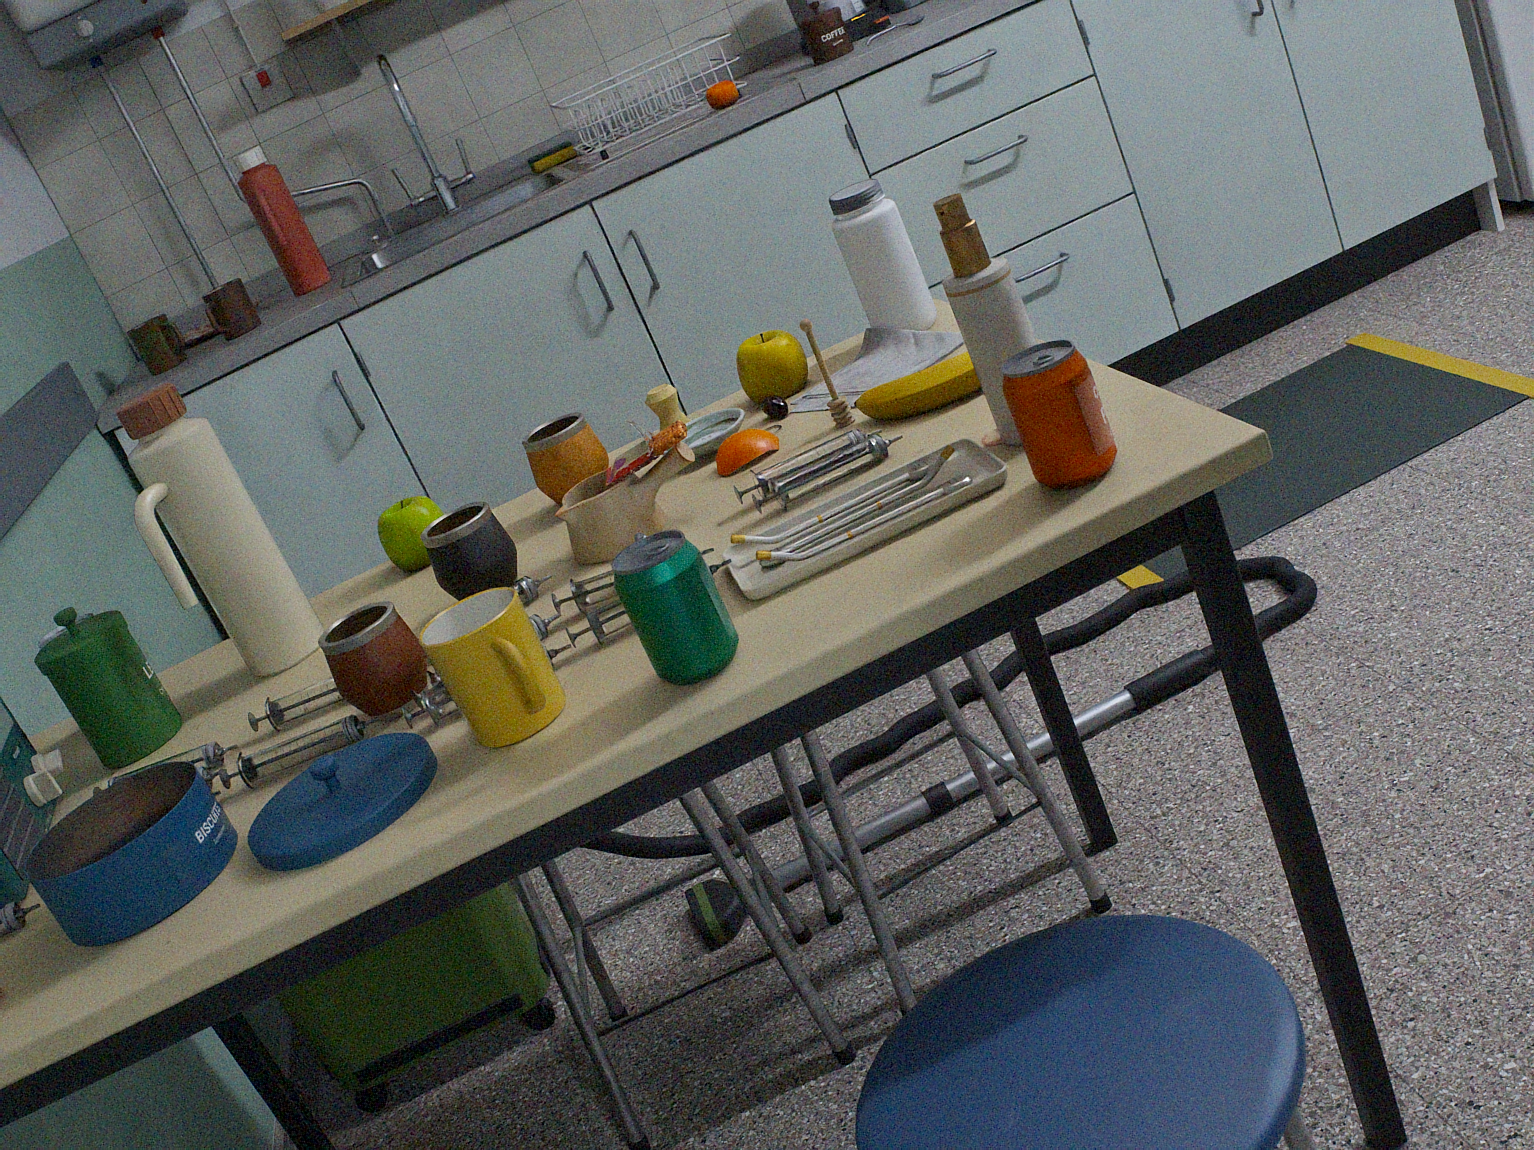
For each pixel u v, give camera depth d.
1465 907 1.661
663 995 2.121
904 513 1.245
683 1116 1.881
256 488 2.902
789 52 3.480
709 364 3.033
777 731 1.151
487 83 3.366
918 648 1.157
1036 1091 1.046
